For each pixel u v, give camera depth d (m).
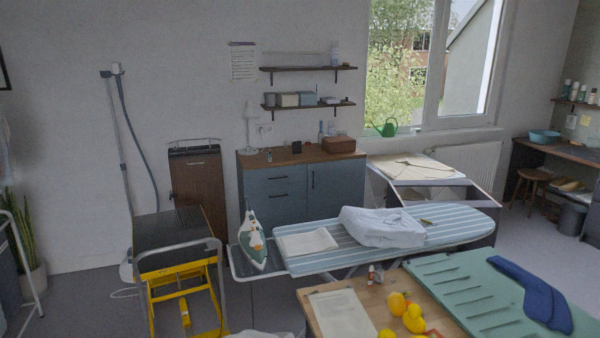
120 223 2.887
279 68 2.689
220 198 2.929
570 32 3.657
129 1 2.421
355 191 2.961
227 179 3.043
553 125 3.947
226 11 2.622
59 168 2.621
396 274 1.467
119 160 2.729
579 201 3.760
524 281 1.378
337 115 3.163
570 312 1.244
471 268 1.480
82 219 2.787
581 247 3.216
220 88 2.785
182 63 2.645
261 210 2.752
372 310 1.273
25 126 2.471
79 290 2.668
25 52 2.337
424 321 1.224
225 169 3.009
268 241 1.681
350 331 1.182
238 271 1.473
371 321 1.224
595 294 2.628
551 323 1.185
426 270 1.442
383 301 1.317
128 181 2.800
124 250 2.962
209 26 2.620
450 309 1.235
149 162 2.802
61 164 2.616
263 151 2.928
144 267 1.888
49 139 2.541
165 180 2.885
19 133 2.473
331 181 2.859
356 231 1.601
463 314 1.213
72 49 2.410
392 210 1.888
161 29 2.532
